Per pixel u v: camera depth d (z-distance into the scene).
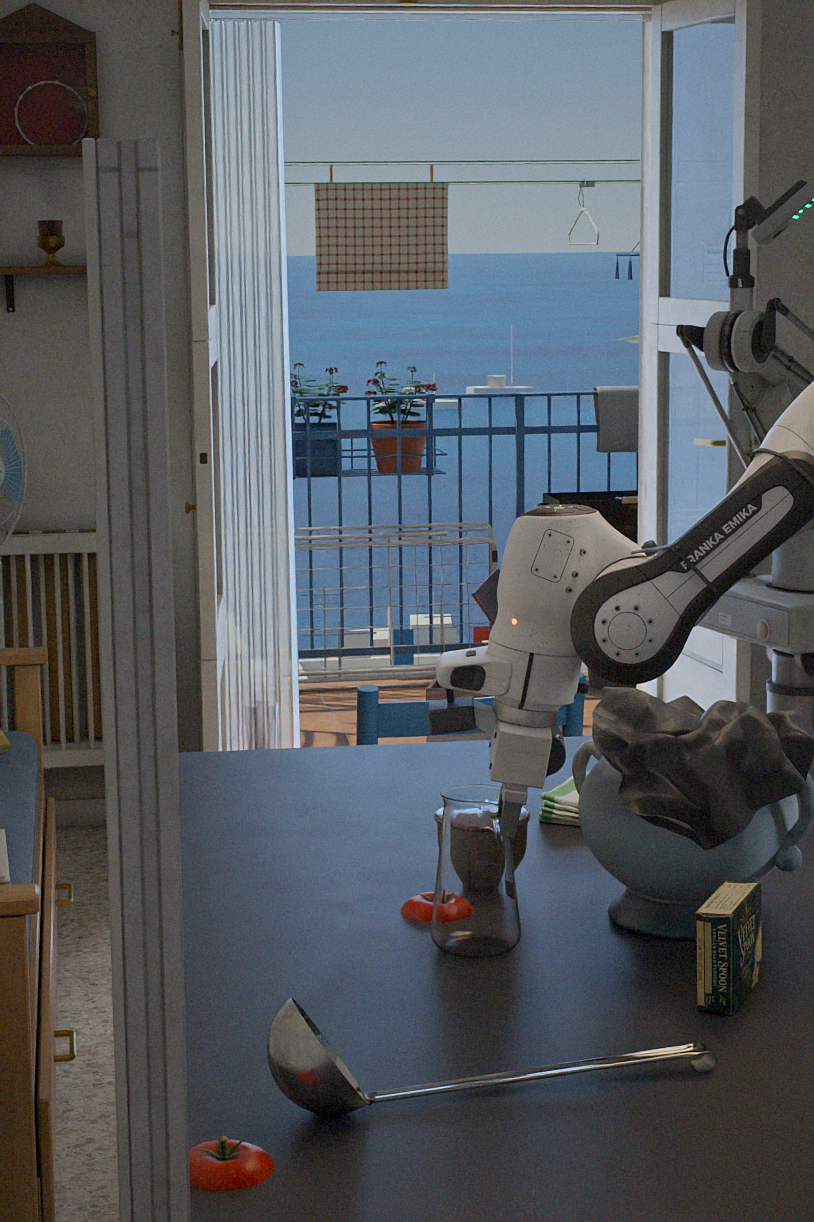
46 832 4.798
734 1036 1.823
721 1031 1.835
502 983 1.957
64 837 5.665
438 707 2.003
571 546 1.944
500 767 1.965
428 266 7.287
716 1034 1.828
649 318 5.784
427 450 7.506
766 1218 1.487
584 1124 1.646
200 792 2.647
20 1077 3.215
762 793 2.022
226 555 5.926
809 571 4.538
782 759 2.002
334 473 7.511
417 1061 1.775
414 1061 1.775
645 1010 1.886
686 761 2.010
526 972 1.986
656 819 1.984
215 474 5.612
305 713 7.120
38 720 5.098
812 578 4.538
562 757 1.990
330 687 7.465
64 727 5.567
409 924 2.128
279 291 5.751
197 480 5.070
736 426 4.715
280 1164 1.581
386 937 2.090
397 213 7.245
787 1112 1.665
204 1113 1.674
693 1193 1.526
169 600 1.053
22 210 5.505
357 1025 1.857
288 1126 1.648
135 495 1.050
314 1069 1.622
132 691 1.058
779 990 1.933
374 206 7.230
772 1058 1.774
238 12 5.724
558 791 2.520
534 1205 1.510
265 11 5.579
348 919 2.146
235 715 5.937
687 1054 1.741
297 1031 1.631
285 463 5.818
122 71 5.487
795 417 1.884
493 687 1.972
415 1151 1.600
